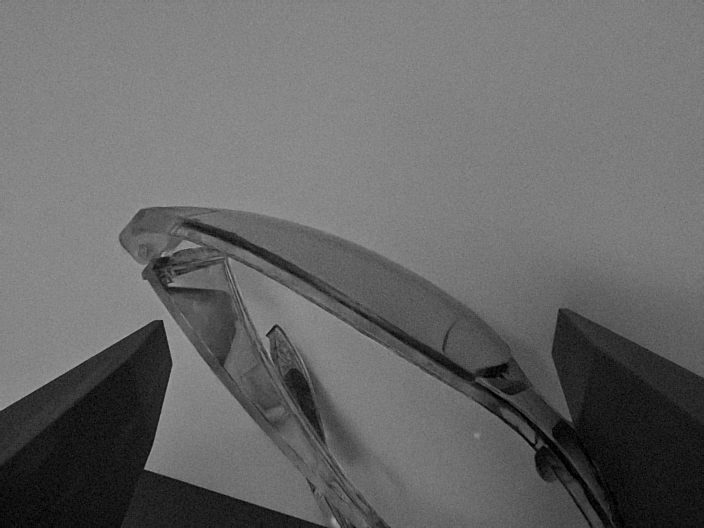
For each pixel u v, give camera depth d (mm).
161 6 146
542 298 126
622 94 131
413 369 127
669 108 130
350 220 133
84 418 72
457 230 130
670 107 130
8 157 143
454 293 128
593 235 127
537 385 124
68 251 138
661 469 70
